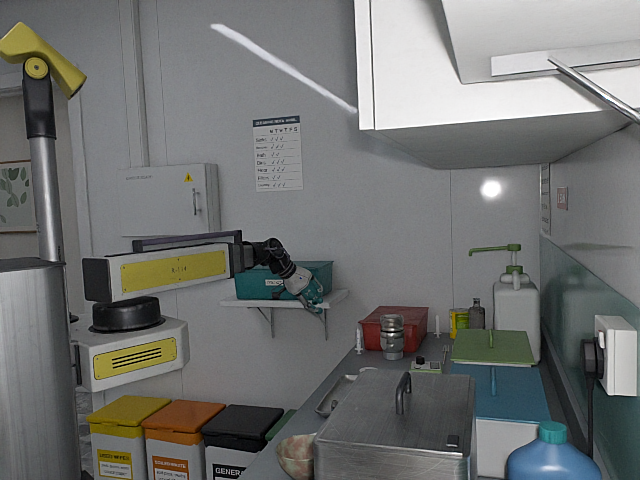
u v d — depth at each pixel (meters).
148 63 2.290
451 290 1.981
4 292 0.889
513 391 1.048
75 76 1.166
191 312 2.338
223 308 2.287
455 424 0.684
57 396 0.953
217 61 2.189
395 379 0.863
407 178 1.993
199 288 2.314
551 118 0.580
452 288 1.979
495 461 0.944
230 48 2.166
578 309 1.067
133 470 2.150
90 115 2.407
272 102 2.131
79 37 2.387
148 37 2.278
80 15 2.374
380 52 0.603
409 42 0.592
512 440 0.929
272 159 2.151
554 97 0.552
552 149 1.013
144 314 1.115
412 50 0.592
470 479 0.615
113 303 1.139
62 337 0.964
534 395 1.023
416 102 0.595
